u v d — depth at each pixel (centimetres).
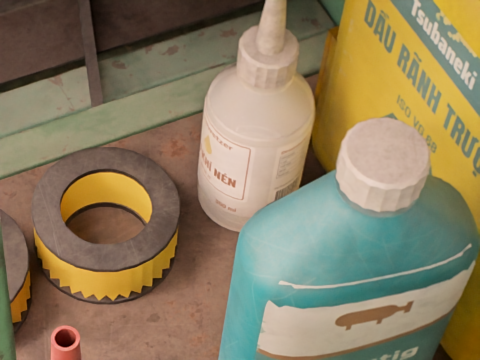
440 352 76.6
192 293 78.8
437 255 59.4
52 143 85.1
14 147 84.9
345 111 76.1
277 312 60.7
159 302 78.6
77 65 123.3
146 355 76.8
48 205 77.3
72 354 60.4
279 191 77.3
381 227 57.2
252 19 103.5
